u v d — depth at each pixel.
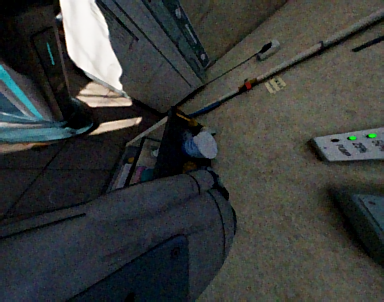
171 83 0.787
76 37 0.522
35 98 0.330
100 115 0.764
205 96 0.814
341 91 0.290
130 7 0.425
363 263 0.179
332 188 0.233
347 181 0.224
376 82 0.254
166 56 0.604
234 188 0.376
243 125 0.463
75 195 0.565
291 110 0.356
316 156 0.270
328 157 0.235
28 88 0.290
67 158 0.578
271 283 0.235
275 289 0.228
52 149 0.545
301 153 0.293
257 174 0.345
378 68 0.261
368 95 0.254
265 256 0.258
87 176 0.622
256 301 0.239
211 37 0.788
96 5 0.421
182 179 0.050
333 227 0.212
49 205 0.493
